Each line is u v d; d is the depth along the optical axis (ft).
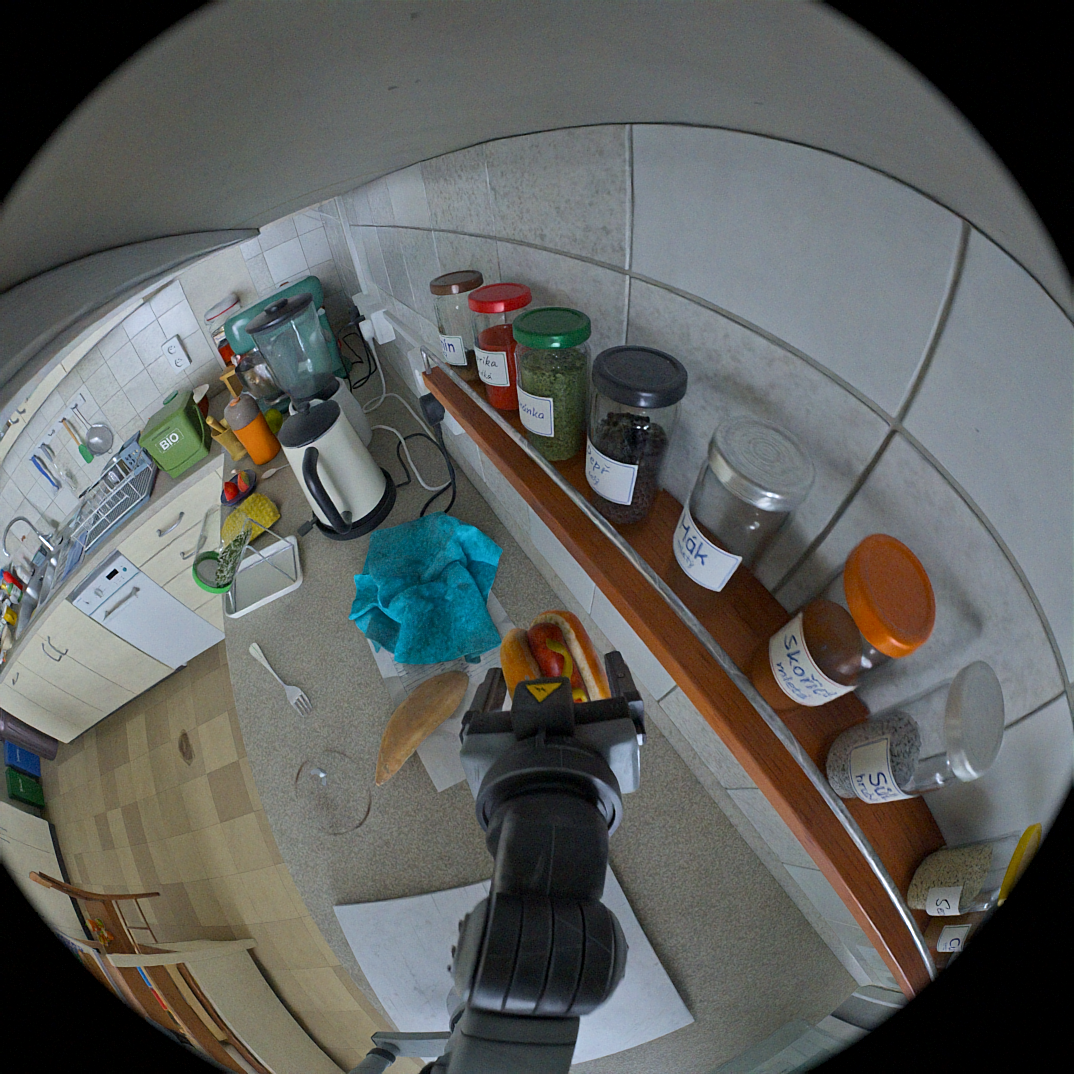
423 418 2.852
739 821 1.088
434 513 2.197
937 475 0.251
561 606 1.844
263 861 2.979
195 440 2.899
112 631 3.185
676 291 0.509
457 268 1.121
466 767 0.482
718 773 1.165
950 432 0.215
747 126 0.195
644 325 0.608
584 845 0.293
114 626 3.180
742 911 0.841
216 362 3.764
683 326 0.533
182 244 0.313
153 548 3.122
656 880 1.036
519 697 0.514
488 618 1.800
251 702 1.622
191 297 2.964
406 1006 0.637
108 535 2.661
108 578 2.812
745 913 0.829
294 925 2.425
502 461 0.894
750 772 0.475
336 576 2.068
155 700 4.326
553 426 0.765
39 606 2.166
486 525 2.181
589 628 1.713
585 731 0.485
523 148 0.531
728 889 0.933
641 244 0.497
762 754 0.459
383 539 2.120
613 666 0.710
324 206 2.742
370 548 2.061
